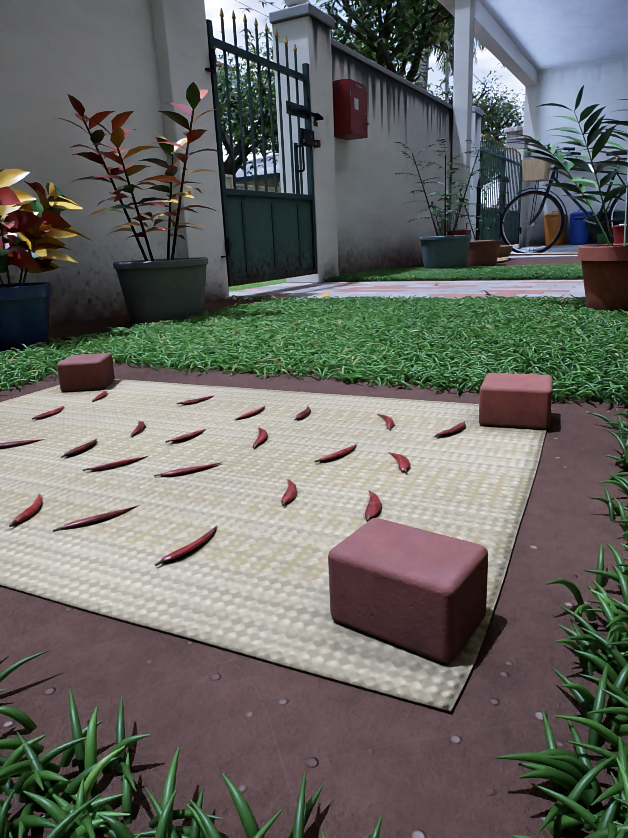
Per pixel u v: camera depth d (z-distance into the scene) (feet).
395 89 16.376
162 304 7.271
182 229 9.442
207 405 3.584
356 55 14.084
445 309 7.115
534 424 2.863
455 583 1.295
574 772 1.031
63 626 1.559
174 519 2.113
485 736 1.158
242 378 4.300
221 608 1.584
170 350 5.050
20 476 2.589
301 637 1.454
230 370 4.392
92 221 8.130
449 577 1.307
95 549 1.928
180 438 2.928
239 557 1.837
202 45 9.312
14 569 1.830
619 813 0.941
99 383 4.075
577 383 3.469
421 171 18.722
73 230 6.004
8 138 6.985
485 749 1.129
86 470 2.623
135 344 5.652
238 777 1.094
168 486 2.406
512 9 22.774
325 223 13.270
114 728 1.220
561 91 31.601
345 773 1.092
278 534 1.969
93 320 8.236
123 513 2.181
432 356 4.295
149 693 1.311
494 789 1.047
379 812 1.015
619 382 3.409
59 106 7.520
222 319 7.164
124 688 1.329
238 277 10.788
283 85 12.447
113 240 8.474
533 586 1.636
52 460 2.769
